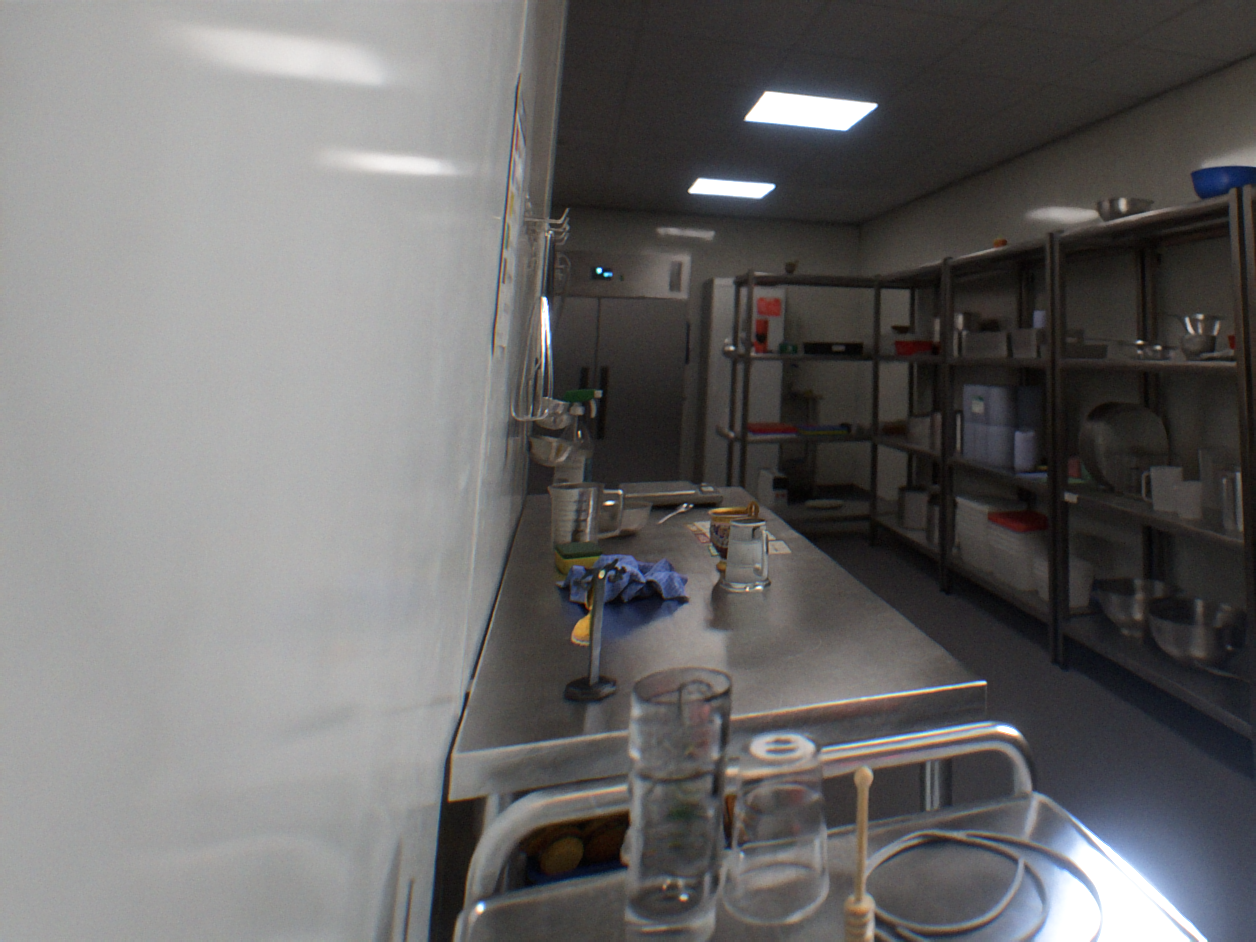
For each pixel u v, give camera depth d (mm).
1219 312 3742
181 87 185
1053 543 3800
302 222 273
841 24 3378
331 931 399
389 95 378
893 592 4821
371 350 383
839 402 8278
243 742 259
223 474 226
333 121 298
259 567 260
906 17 3301
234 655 245
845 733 956
